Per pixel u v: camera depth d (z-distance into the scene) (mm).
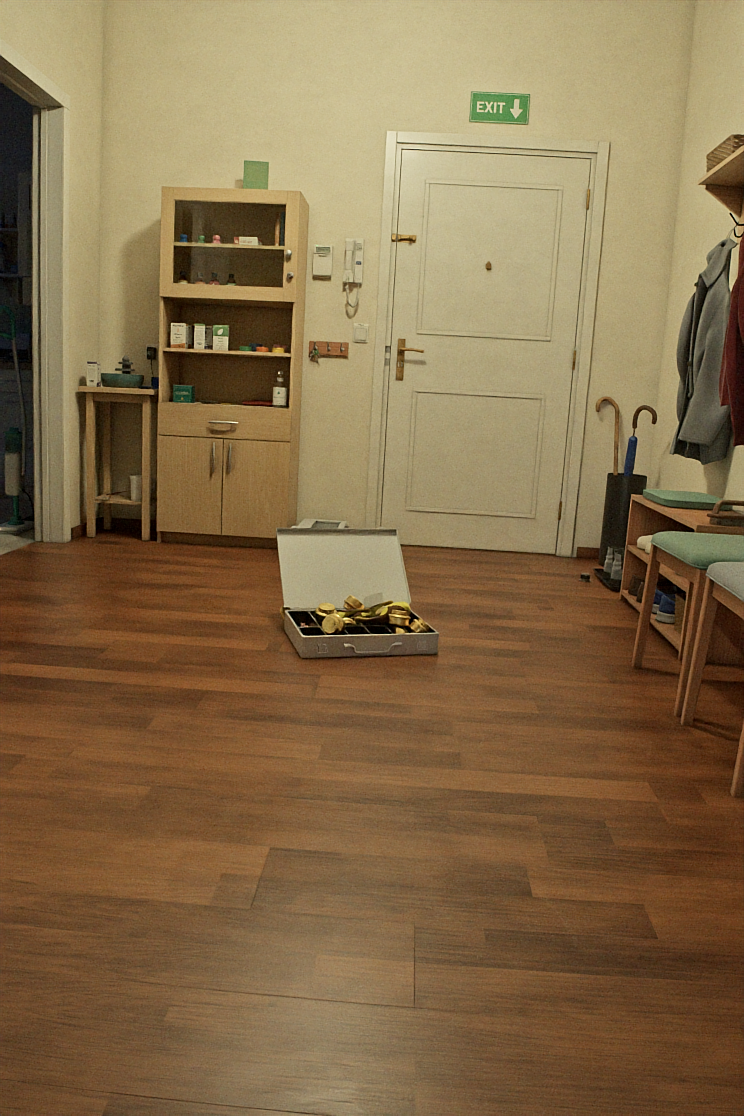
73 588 3307
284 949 1239
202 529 4311
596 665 2694
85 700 2164
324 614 2768
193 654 2586
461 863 1500
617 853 1558
